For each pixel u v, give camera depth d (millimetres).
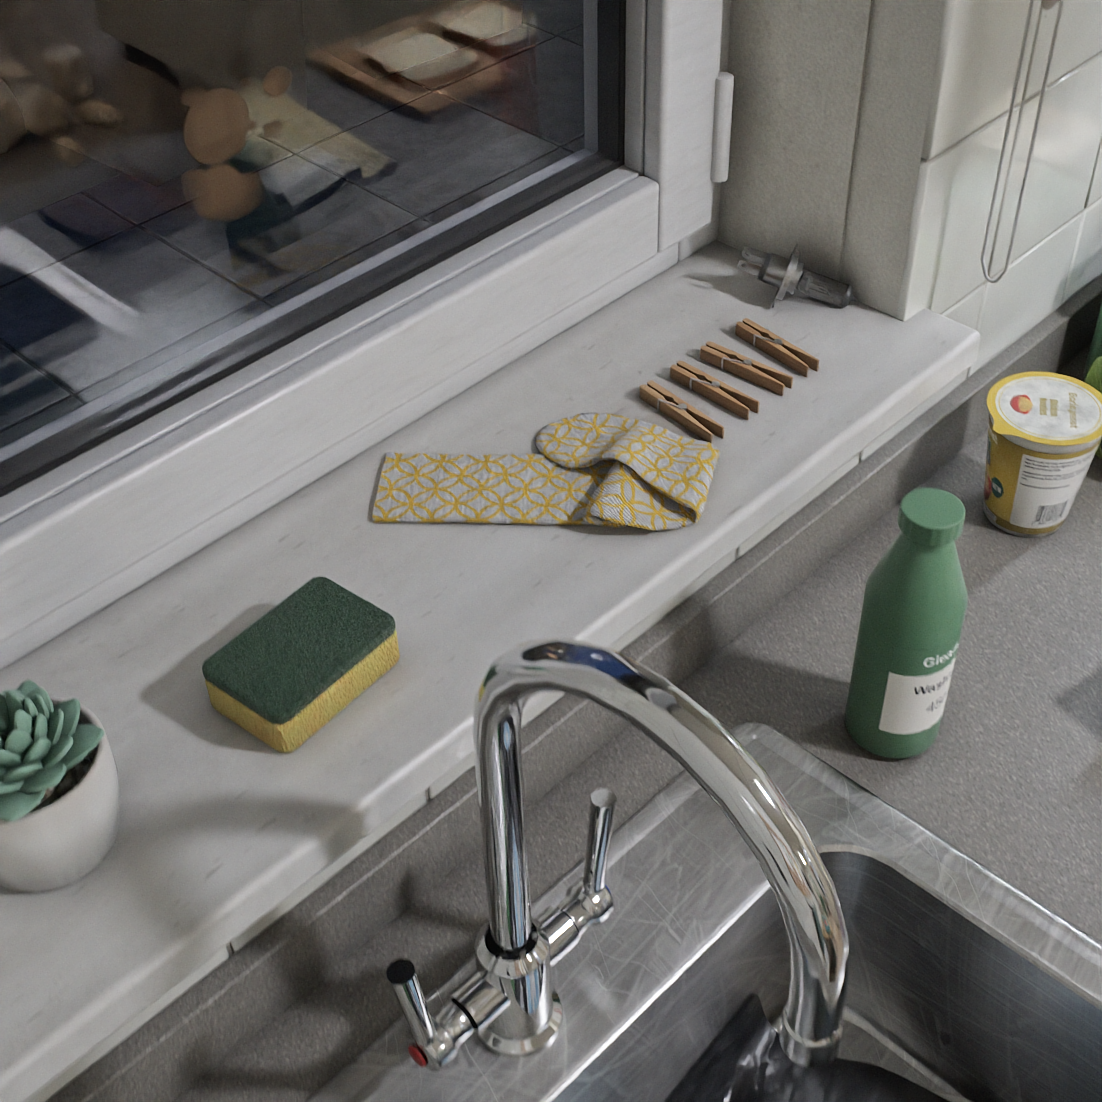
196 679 854
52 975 713
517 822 743
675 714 580
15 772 696
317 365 908
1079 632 1105
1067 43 1089
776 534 1103
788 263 1109
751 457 992
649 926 924
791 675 1080
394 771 801
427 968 908
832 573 1158
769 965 1003
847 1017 1053
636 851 966
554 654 621
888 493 1193
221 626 885
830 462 1007
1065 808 987
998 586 1143
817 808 988
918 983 990
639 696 587
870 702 990
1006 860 957
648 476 950
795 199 1117
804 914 576
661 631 1032
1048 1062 932
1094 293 1332
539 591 901
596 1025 875
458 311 972
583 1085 867
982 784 1003
